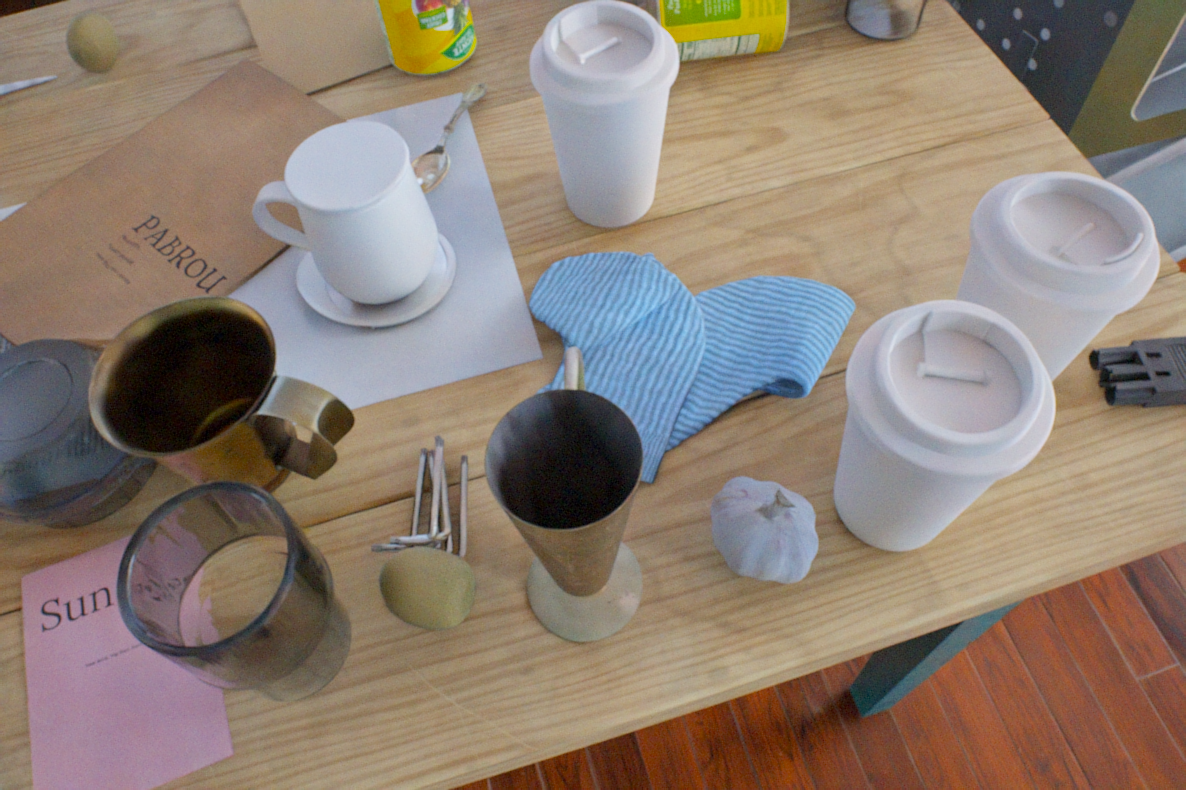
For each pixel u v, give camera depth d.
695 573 0.474
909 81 0.677
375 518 0.504
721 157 0.643
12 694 0.460
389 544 0.485
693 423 0.519
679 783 1.105
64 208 0.655
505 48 0.730
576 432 0.390
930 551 0.471
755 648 0.450
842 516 0.478
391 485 0.515
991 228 0.434
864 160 0.633
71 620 0.480
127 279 0.609
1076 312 0.407
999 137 0.638
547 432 0.388
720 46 0.669
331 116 0.690
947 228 0.593
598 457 0.399
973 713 1.125
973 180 0.616
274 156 0.669
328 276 0.548
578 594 0.439
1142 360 0.505
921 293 0.565
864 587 0.463
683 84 0.690
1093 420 0.507
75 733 0.446
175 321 0.473
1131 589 1.198
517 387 0.546
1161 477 0.485
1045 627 1.178
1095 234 0.424
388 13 0.671
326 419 0.458
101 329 0.567
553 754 0.451
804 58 0.699
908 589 0.461
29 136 0.715
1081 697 1.125
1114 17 0.883
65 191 0.665
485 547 0.490
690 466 0.509
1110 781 1.068
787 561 0.439
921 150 0.638
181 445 0.506
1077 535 0.470
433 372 0.555
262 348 0.477
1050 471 0.492
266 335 0.457
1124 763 1.078
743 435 0.517
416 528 0.491
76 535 0.510
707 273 0.585
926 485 0.386
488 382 0.549
